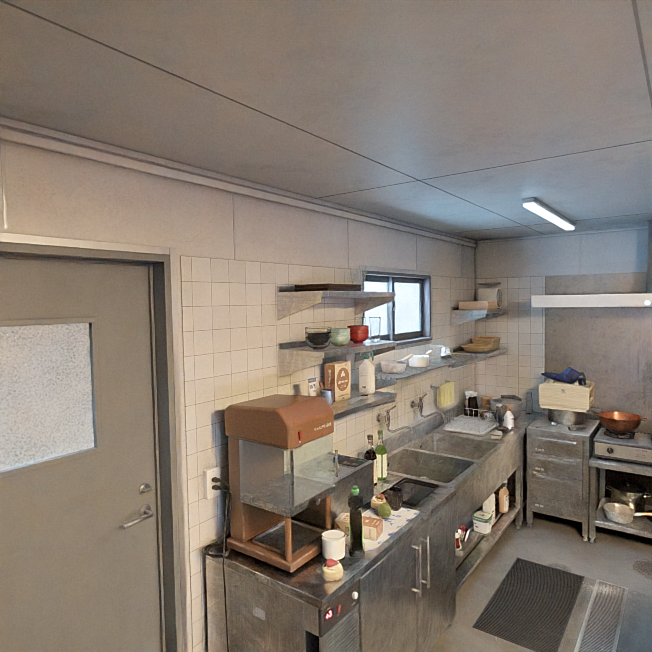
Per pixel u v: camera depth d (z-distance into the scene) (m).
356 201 2.713
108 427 1.802
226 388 2.141
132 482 1.884
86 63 1.117
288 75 1.192
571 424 3.837
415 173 2.134
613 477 4.033
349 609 1.810
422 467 3.277
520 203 2.847
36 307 1.595
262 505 1.885
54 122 1.473
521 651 2.523
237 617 1.922
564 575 3.198
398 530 2.161
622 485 3.804
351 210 2.901
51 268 1.631
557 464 3.723
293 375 2.506
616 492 3.762
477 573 3.247
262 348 2.319
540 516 4.079
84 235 1.631
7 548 1.539
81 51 1.064
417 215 3.194
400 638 2.132
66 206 1.582
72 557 1.704
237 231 2.184
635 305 3.420
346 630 1.805
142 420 1.914
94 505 1.764
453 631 2.684
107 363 1.794
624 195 2.670
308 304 2.280
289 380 2.481
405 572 2.160
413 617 2.232
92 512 1.759
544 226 3.778
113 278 1.807
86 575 1.745
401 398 3.466
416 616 2.268
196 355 2.007
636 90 1.312
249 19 0.954
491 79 1.232
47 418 1.643
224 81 1.219
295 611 1.738
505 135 1.656
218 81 1.218
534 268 4.317
